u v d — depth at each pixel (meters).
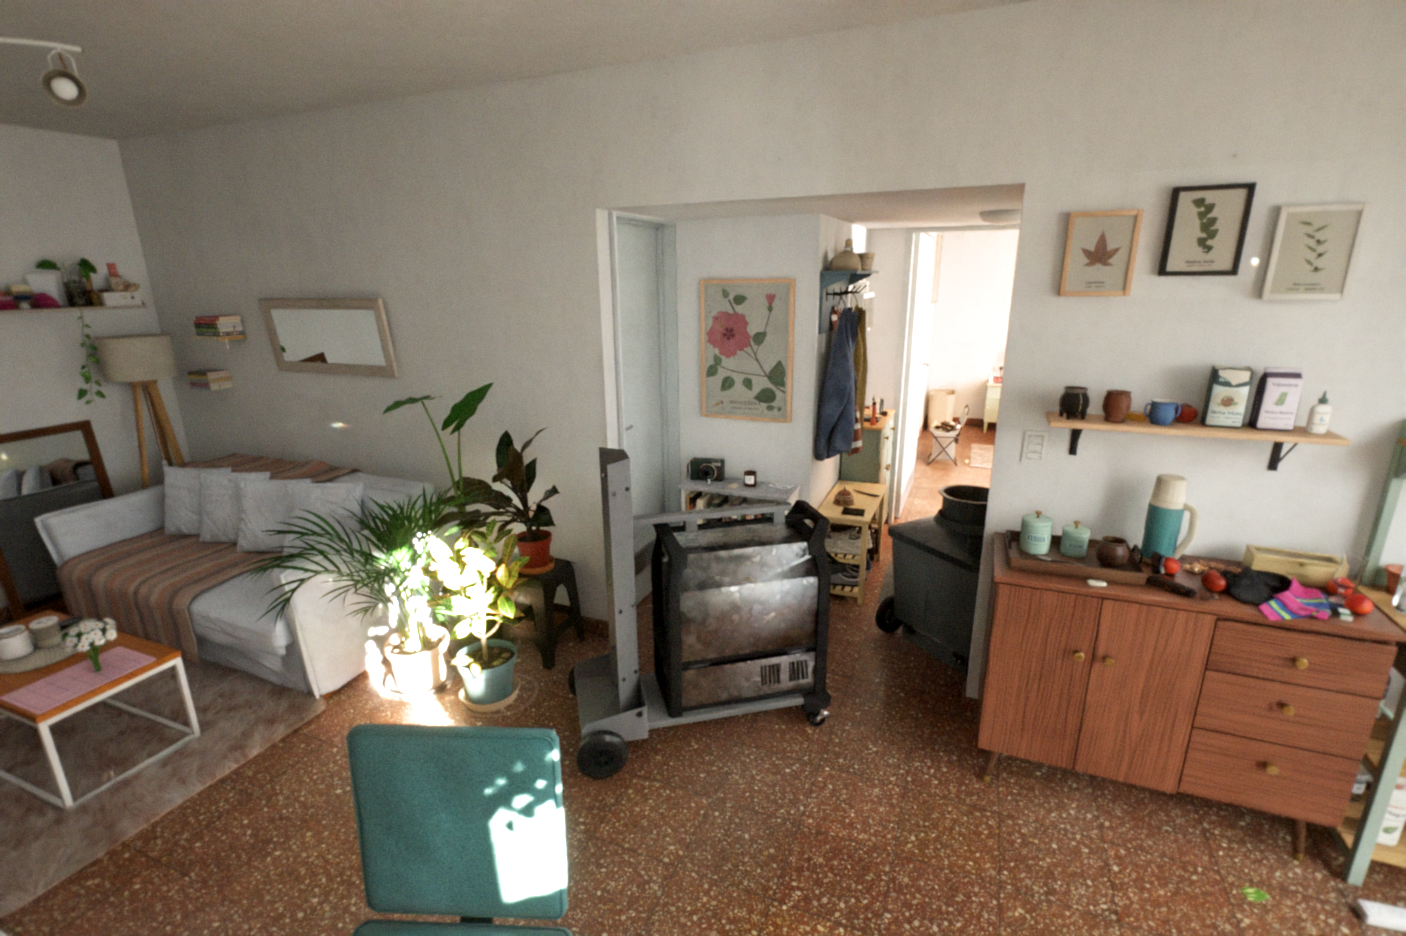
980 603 2.621
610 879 2.038
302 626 2.781
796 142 2.442
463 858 1.371
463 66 2.621
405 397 3.528
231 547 3.466
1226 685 1.969
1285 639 1.879
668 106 2.589
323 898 1.990
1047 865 2.064
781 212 3.124
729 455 3.710
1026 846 2.134
